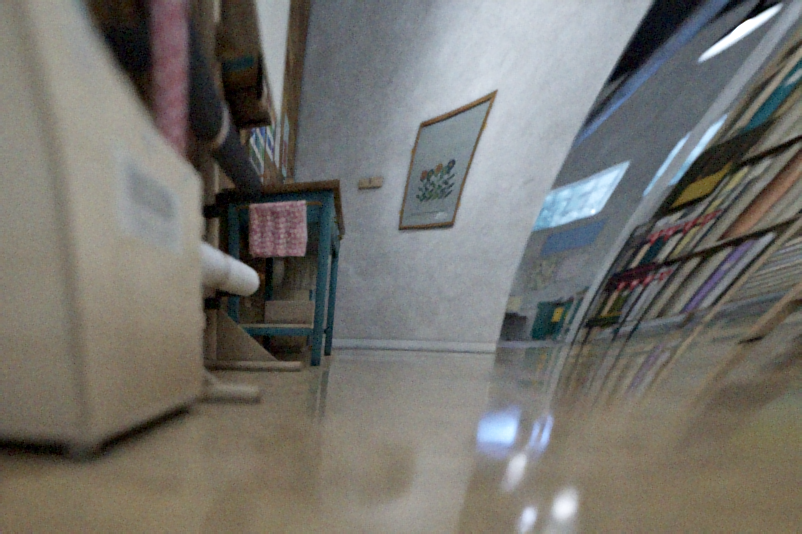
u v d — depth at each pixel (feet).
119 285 2.437
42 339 2.216
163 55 2.946
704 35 37.613
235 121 8.477
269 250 7.992
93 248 2.158
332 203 7.737
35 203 1.977
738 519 1.735
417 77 13.881
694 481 2.144
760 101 21.036
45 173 1.923
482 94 13.735
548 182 13.939
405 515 1.771
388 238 15.154
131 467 2.372
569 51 13.420
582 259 40.508
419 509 1.831
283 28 5.761
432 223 14.649
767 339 8.580
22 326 2.216
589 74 13.453
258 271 11.674
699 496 1.962
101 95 2.143
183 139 3.120
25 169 1.940
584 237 40.101
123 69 3.825
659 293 20.683
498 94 13.692
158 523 1.691
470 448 2.781
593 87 13.486
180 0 2.920
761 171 21.471
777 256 22.085
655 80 38.046
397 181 14.554
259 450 2.717
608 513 1.802
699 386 4.890
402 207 14.690
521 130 13.771
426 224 14.696
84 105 2.026
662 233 20.291
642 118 38.414
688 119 38.317
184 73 3.016
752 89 21.603
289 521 1.713
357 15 13.904
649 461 2.488
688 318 23.356
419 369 8.304
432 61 13.772
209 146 4.881
